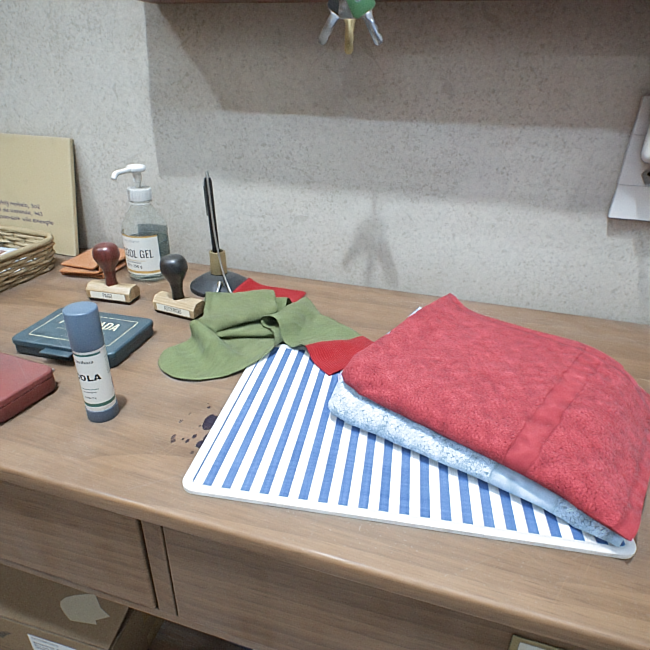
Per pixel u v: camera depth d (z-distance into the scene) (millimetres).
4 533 447
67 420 411
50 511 409
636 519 298
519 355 416
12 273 641
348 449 381
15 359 450
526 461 321
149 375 471
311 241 670
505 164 560
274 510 332
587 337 556
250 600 381
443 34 524
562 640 273
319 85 581
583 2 479
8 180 745
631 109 505
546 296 611
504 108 537
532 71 515
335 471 360
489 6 502
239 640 416
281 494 340
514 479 333
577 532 317
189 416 418
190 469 359
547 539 312
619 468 326
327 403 432
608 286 585
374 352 404
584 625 268
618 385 393
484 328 457
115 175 595
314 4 547
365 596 339
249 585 372
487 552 307
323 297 637
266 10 563
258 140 631
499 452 329
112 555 410
